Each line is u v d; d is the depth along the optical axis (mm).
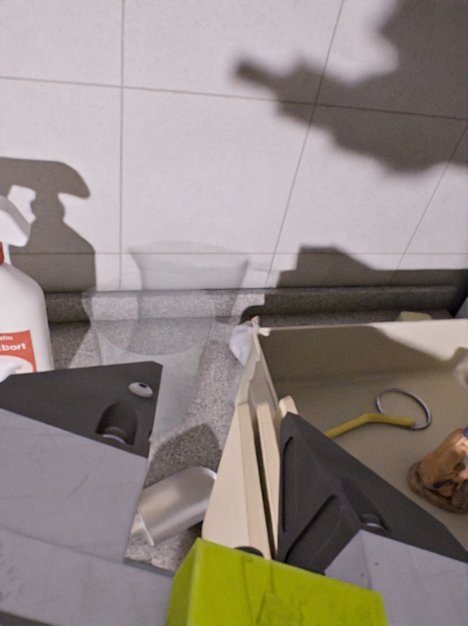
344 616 62
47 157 490
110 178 522
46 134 474
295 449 138
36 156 487
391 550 91
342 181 590
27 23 406
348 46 478
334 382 592
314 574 66
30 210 527
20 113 455
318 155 557
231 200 575
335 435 529
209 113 495
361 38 475
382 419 553
